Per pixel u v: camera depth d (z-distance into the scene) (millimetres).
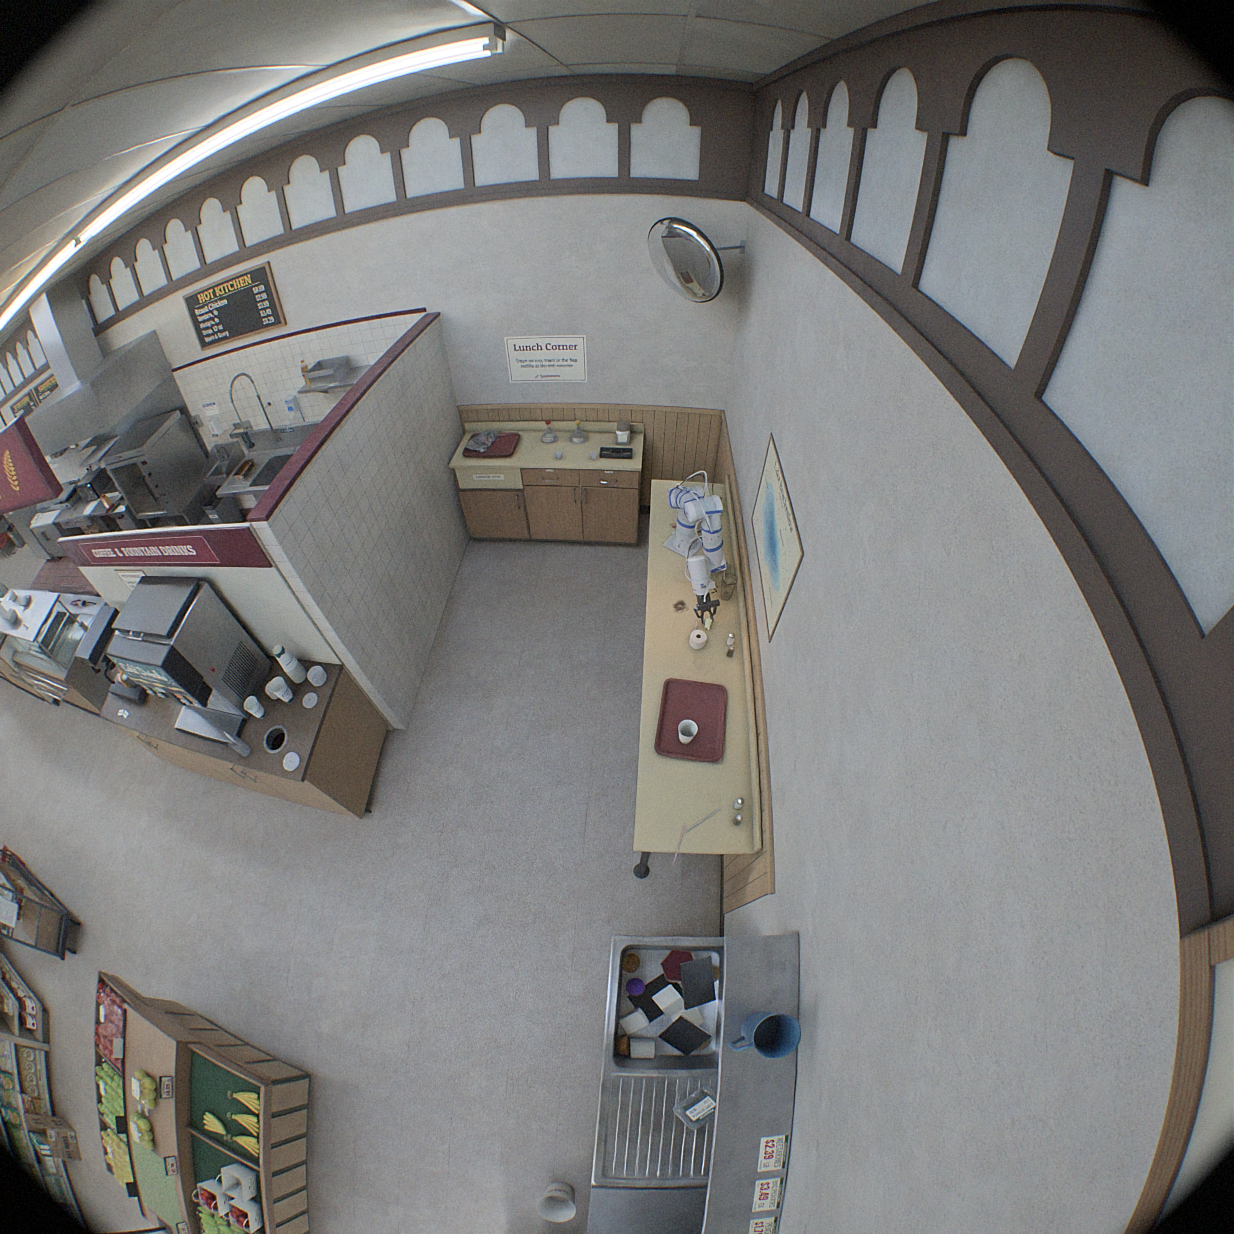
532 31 916
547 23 841
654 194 2487
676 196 2510
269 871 2655
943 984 619
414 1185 1438
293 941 2385
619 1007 1863
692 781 2262
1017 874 530
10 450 965
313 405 3840
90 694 2770
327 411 3901
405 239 2739
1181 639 293
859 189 1007
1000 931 526
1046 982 387
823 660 1534
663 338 3368
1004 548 664
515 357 3543
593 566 4332
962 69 370
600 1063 2097
